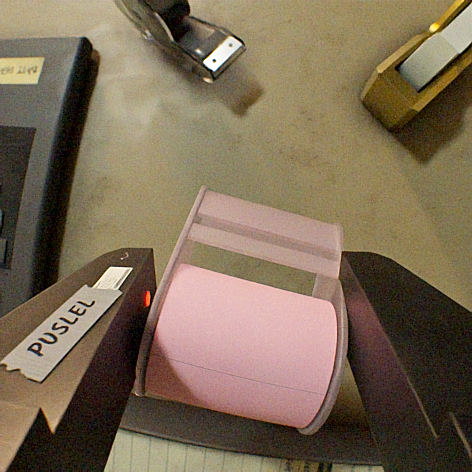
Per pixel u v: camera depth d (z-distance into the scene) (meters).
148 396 0.234
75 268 0.243
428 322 0.079
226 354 0.094
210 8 0.260
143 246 0.243
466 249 0.241
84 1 0.264
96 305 0.082
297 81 0.253
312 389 0.095
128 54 0.258
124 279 0.095
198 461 0.222
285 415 0.098
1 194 0.227
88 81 0.256
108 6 0.262
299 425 0.102
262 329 0.098
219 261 0.242
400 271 0.103
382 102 0.228
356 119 0.250
